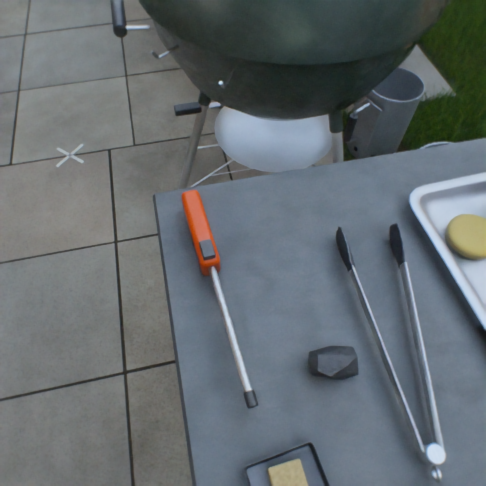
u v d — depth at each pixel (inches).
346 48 23.26
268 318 18.10
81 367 44.70
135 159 61.36
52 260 51.96
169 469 39.43
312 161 40.90
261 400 16.25
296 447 14.80
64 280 50.42
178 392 43.26
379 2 22.21
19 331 46.91
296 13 21.96
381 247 20.09
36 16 83.02
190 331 17.79
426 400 15.76
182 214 21.19
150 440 40.80
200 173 59.84
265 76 25.61
